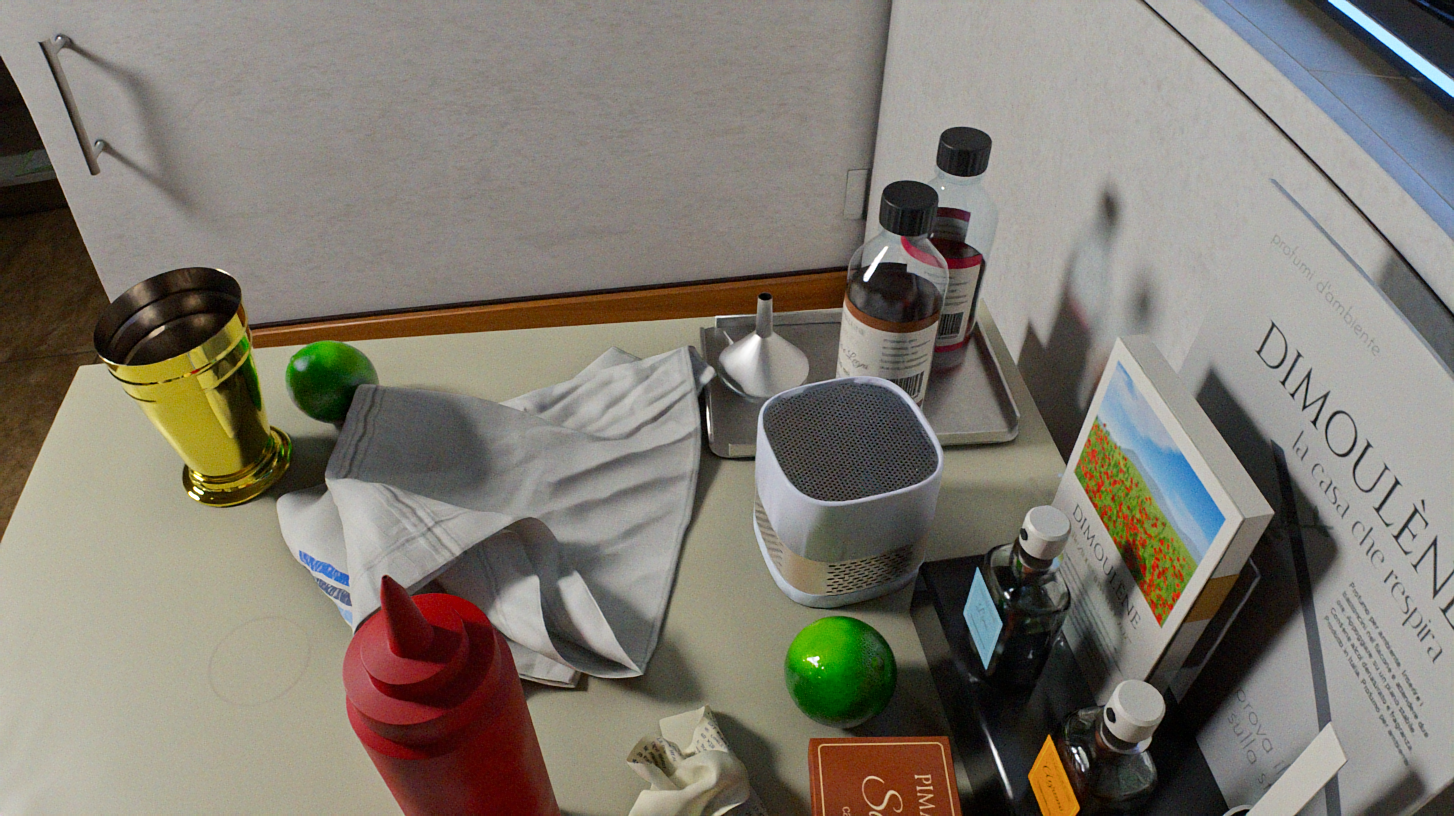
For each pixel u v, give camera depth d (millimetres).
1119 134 574
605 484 556
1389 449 296
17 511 551
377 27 964
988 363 654
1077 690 433
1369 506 307
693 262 1242
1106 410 395
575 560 529
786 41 1058
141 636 493
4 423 1668
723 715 471
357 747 455
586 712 471
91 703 462
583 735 462
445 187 1106
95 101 941
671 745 444
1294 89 406
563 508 546
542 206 1146
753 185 1178
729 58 1060
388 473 548
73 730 449
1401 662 293
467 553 516
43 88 916
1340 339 316
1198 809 392
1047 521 377
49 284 1982
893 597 522
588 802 439
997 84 759
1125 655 399
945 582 475
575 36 1012
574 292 1239
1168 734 417
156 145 996
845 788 405
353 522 496
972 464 594
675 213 1186
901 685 484
